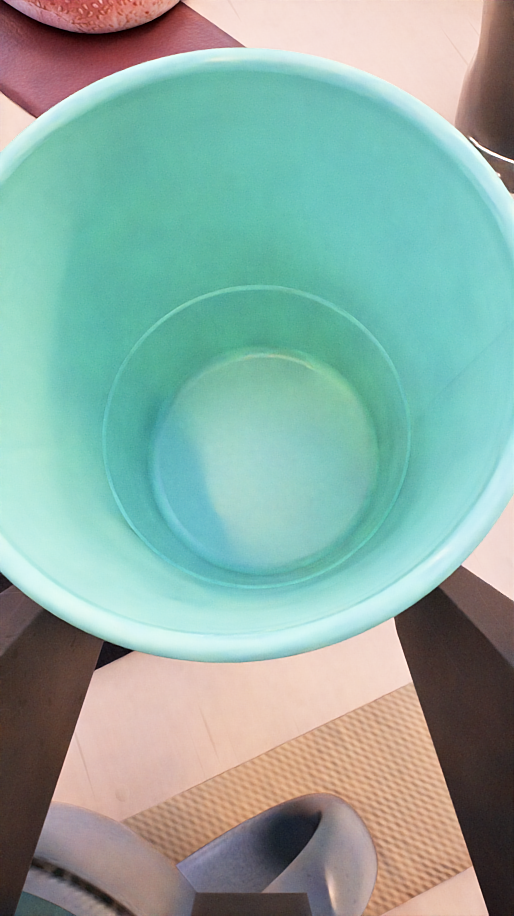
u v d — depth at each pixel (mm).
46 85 259
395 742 181
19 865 88
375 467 163
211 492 166
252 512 164
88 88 78
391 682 190
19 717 85
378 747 181
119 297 118
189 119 86
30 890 100
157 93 80
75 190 89
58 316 104
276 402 168
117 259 108
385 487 145
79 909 99
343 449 165
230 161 95
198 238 115
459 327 92
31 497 88
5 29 268
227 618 81
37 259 92
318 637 65
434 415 110
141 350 138
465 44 275
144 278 119
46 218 88
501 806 82
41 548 77
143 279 119
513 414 70
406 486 121
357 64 269
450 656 95
